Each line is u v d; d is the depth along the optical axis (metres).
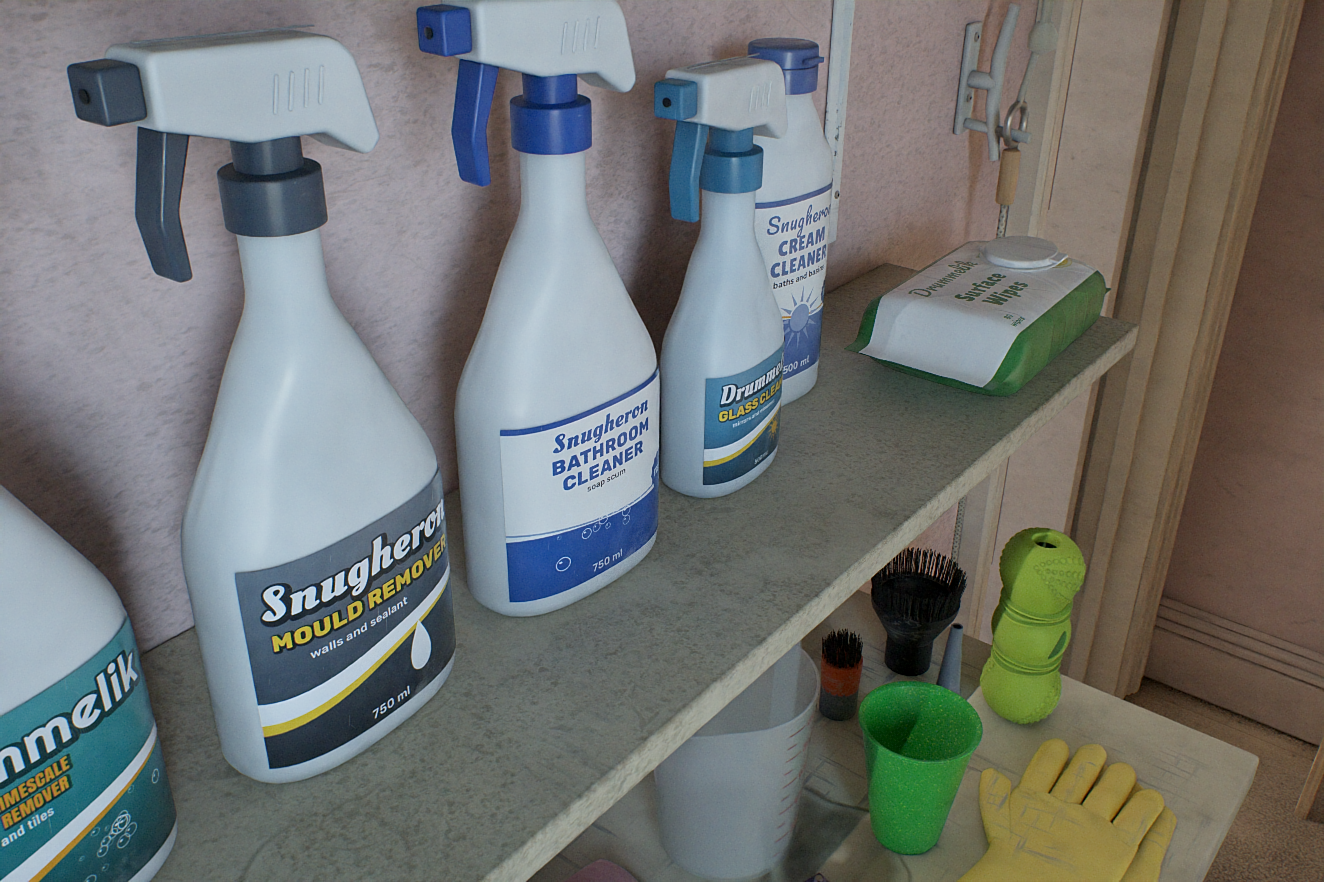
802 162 0.702
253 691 0.448
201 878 0.434
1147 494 2.152
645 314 0.774
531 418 0.522
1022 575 0.928
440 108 0.591
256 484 0.421
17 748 0.364
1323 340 2.003
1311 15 1.847
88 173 0.464
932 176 1.044
